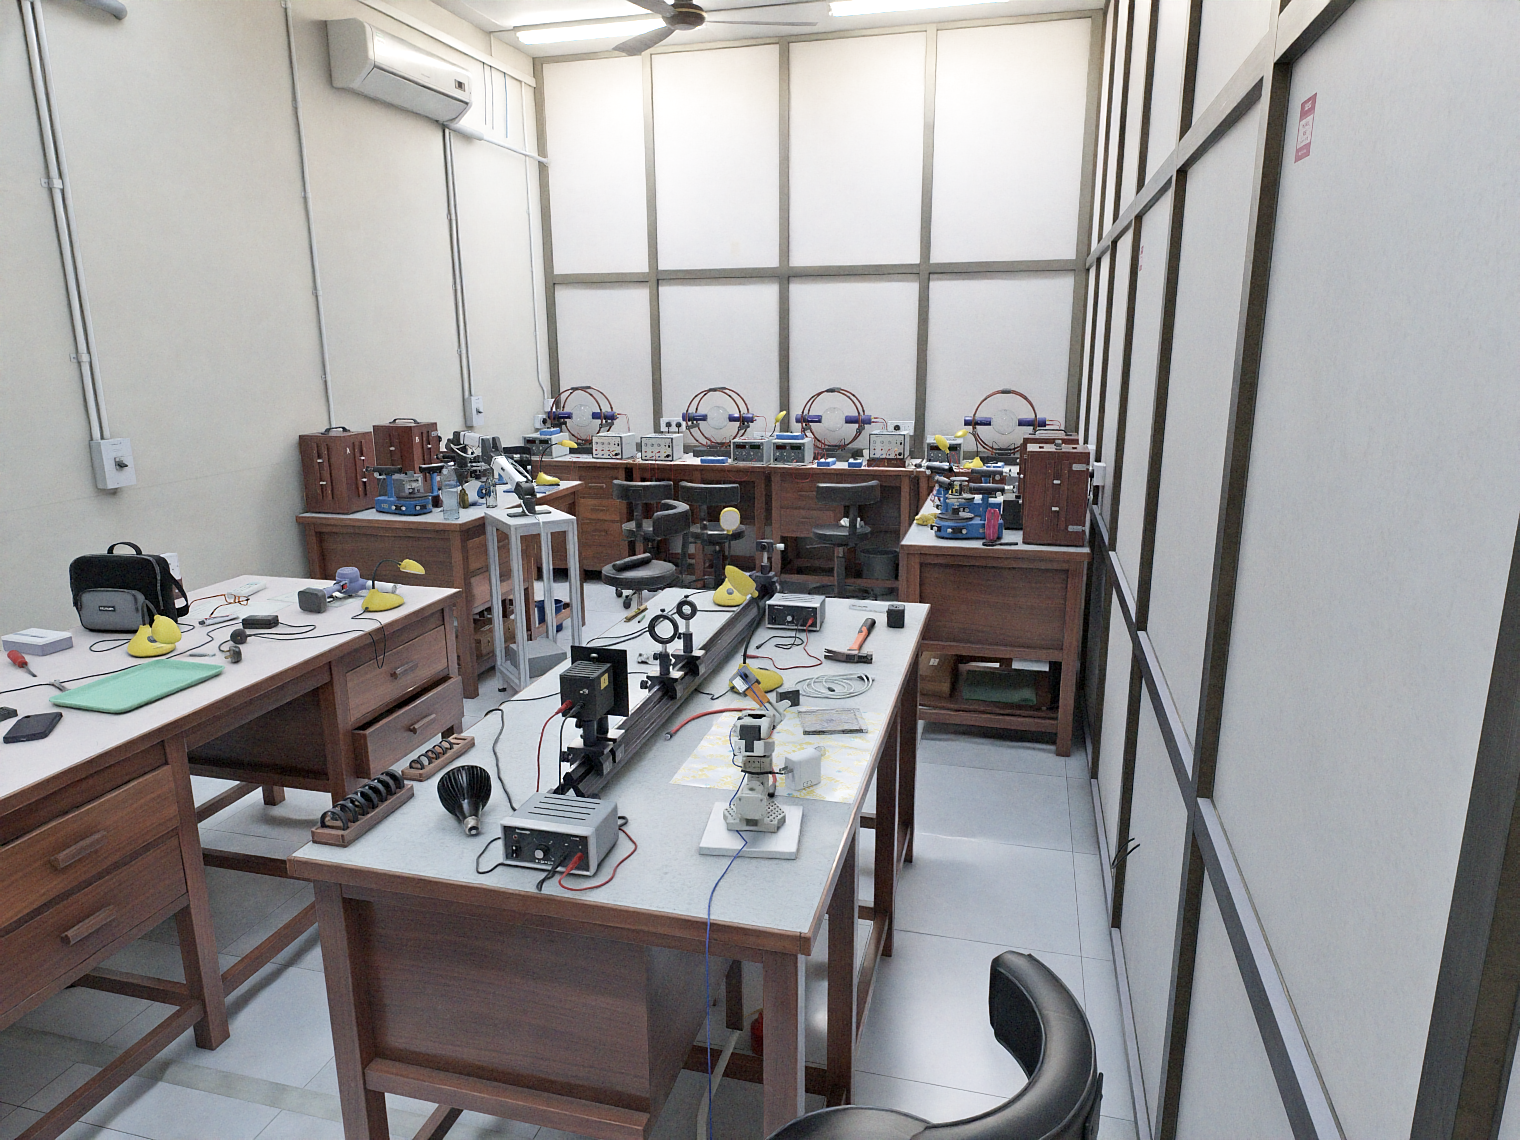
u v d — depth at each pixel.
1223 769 1.627
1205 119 2.006
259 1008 2.611
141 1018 2.576
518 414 6.936
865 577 6.676
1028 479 3.957
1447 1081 0.715
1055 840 3.440
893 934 2.820
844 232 6.603
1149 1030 2.238
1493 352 0.763
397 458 5.263
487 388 6.519
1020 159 6.225
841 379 6.831
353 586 3.265
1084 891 3.126
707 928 1.452
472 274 6.271
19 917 1.950
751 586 2.330
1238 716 1.542
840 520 6.444
